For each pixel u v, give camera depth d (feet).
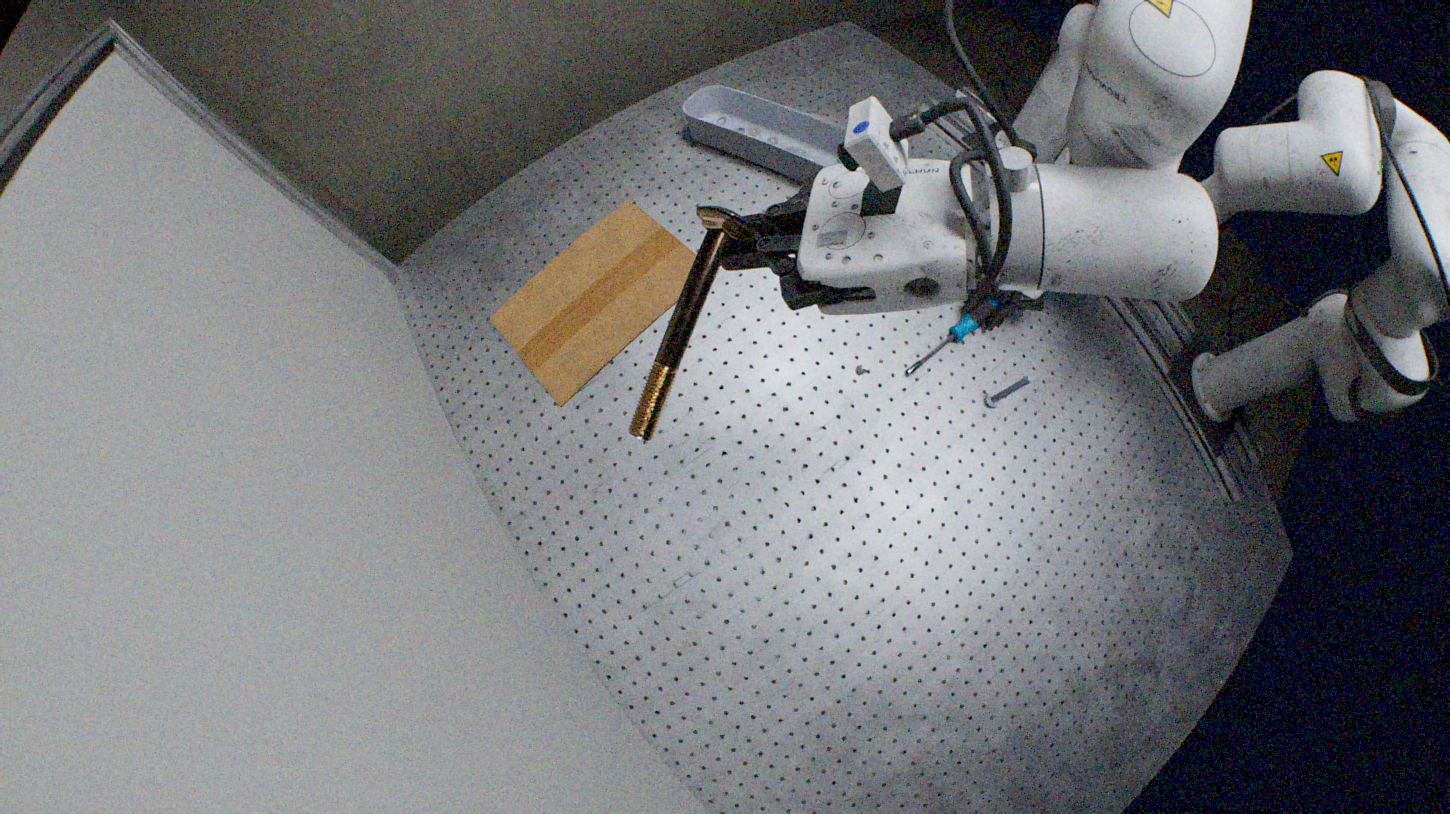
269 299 1.020
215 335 0.726
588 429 1.962
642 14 3.812
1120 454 1.856
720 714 1.710
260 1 1.243
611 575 1.838
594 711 1.527
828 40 2.461
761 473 1.938
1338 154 0.362
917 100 2.312
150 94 0.442
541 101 4.156
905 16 5.734
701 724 1.703
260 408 0.828
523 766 0.992
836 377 1.966
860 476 1.881
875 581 1.795
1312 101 0.386
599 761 1.306
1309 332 0.976
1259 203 0.692
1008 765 1.587
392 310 2.010
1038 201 0.583
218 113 1.513
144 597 0.325
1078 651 1.674
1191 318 4.453
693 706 1.720
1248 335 4.378
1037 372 1.940
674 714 1.715
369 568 0.971
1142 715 1.567
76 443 0.260
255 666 0.490
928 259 0.698
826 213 0.816
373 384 1.494
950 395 1.933
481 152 4.234
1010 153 0.569
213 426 0.640
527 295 2.099
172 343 0.563
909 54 5.464
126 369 0.410
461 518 1.606
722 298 2.059
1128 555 1.745
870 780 1.619
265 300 0.997
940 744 1.636
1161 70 0.327
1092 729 1.584
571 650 1.718
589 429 1.962
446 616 1.160
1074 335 1.971
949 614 1.751
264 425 0.821
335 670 0.672
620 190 2.216
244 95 1.756
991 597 1.755
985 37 5.630
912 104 2.304
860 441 1.909
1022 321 1.993
